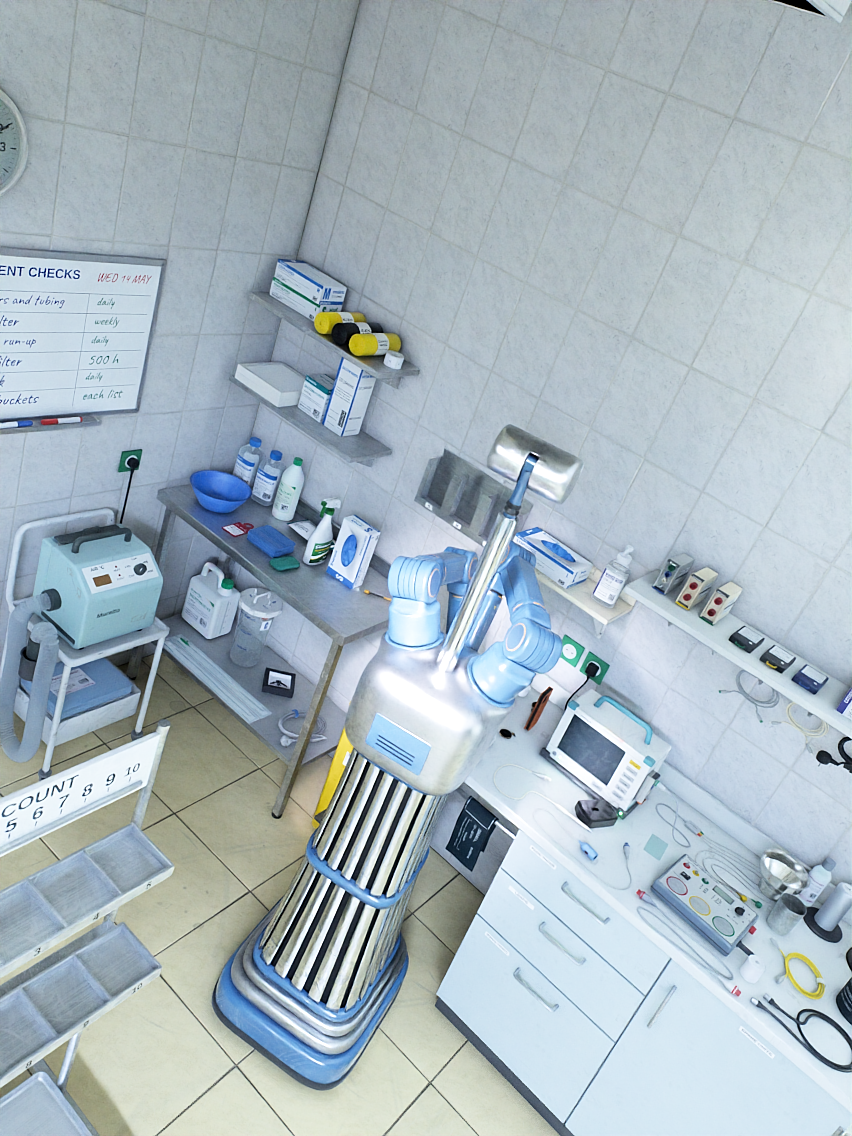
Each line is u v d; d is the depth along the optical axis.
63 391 3.058
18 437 3.047
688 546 2.876
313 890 2.723
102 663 3.587
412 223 3.221
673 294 2.749
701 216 2.663
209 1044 2.834
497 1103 2.986
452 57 3.012
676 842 2.847
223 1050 2.837
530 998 2.846
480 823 2.838
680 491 2.854
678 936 2.538
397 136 3.186
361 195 3.321
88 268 2.891
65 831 3.279
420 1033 3.087
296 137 3.255
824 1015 2.485
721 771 2.969
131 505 3.587
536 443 2.153
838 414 2.560
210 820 3.515
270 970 2.808
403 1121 2.840
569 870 2.643
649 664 3.035
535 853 2.723
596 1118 2.792
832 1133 2.371
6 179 2.569
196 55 2.822
